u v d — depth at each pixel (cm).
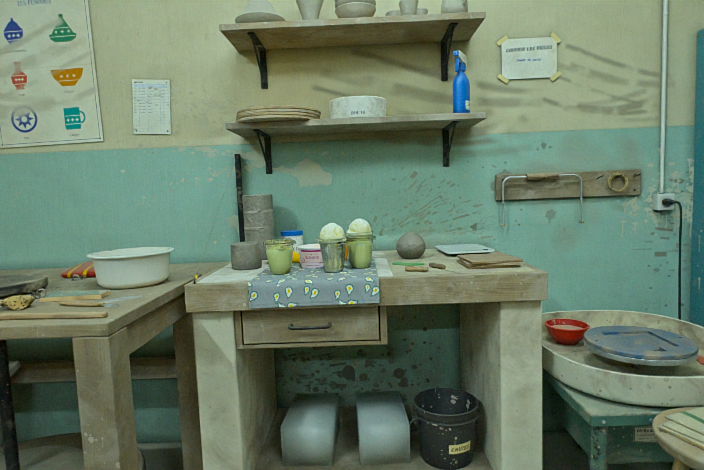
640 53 184.5
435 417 148.8
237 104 189.1
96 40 187.8
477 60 185.8
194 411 156.8
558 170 188.8
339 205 191.7
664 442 102.3
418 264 150.4
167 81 188.3
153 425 201.8
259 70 187.7
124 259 134.4
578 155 188.1
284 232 181.6
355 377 198.2
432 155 189.2
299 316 137.8
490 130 188.2
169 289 134.5
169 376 192.8
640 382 122.2
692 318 191.5
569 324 179.3
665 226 190.1
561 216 190.5
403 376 197.8
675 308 193.1
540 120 187.5
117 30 187.3
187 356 155.1
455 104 170.5
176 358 155.2
